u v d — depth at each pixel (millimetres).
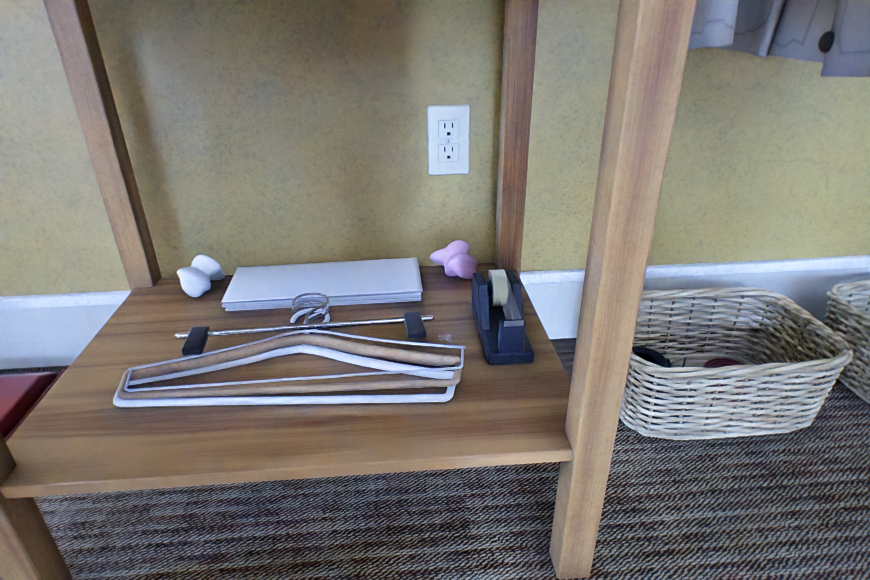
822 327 892
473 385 677
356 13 837
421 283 876
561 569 657
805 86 936
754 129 965
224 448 590
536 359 722
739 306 1018
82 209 946
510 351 702
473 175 967
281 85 877
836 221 1060
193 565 693
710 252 1071
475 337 770
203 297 885
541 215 1011
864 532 718
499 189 904
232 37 840
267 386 650
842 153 997
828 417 908
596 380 529
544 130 939
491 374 696
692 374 794
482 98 908
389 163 947
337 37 851
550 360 720
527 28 778
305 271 920
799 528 725
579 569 660
